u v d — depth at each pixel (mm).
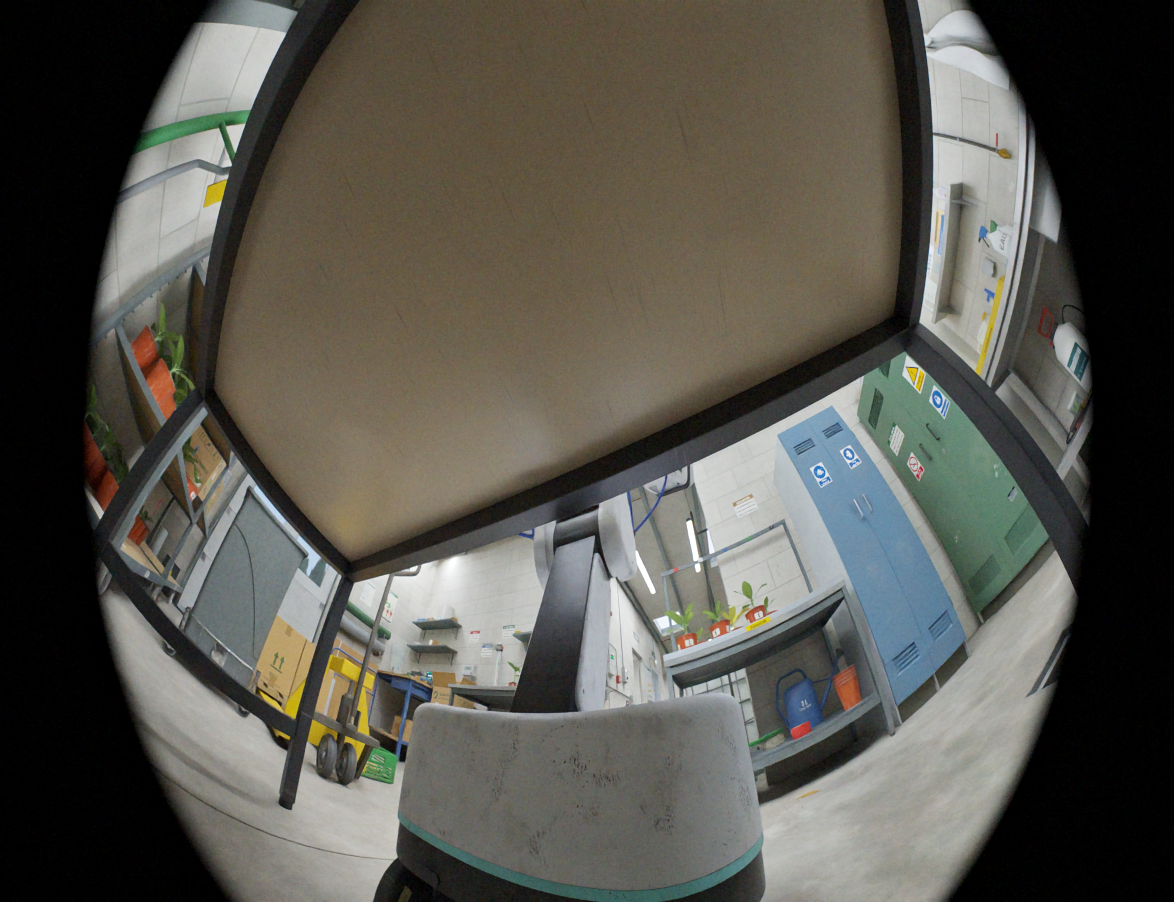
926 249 216
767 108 212
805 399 383
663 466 449
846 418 2100
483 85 209
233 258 214
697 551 4930
